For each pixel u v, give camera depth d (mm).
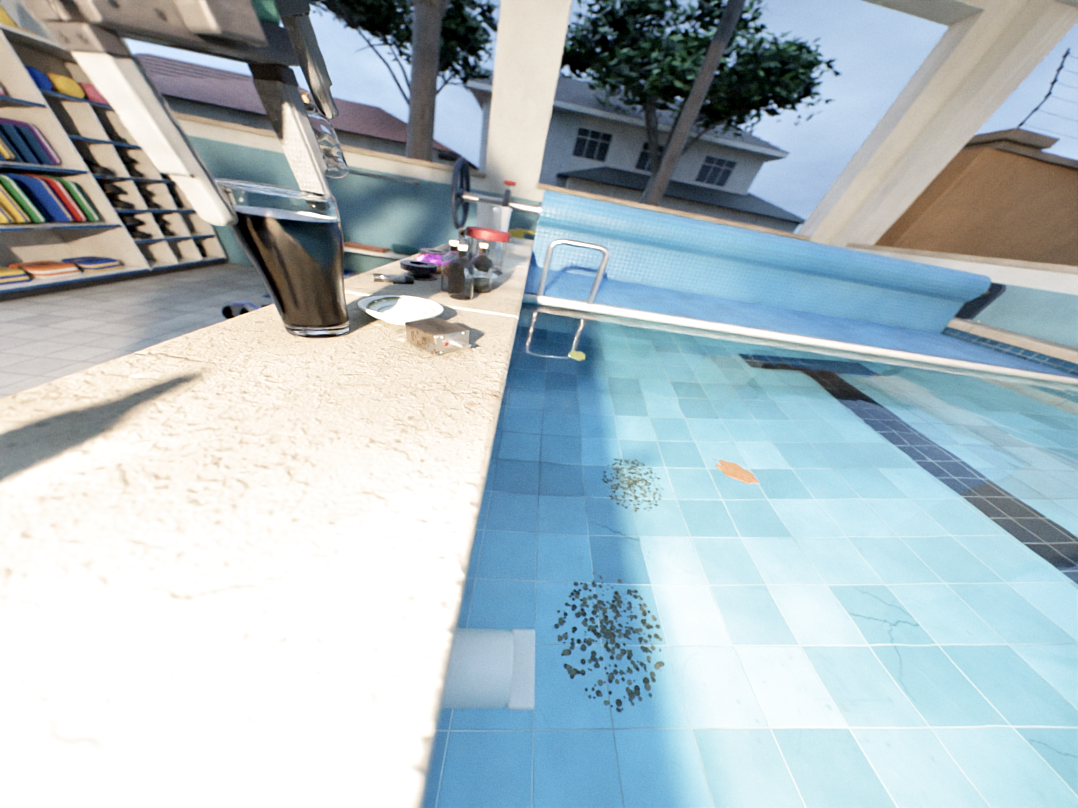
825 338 1158
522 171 2491
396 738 100
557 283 1242
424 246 2881
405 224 2753
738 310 1374
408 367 307
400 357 323
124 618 115
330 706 104
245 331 317
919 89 2203
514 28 1977
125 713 96
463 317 460
